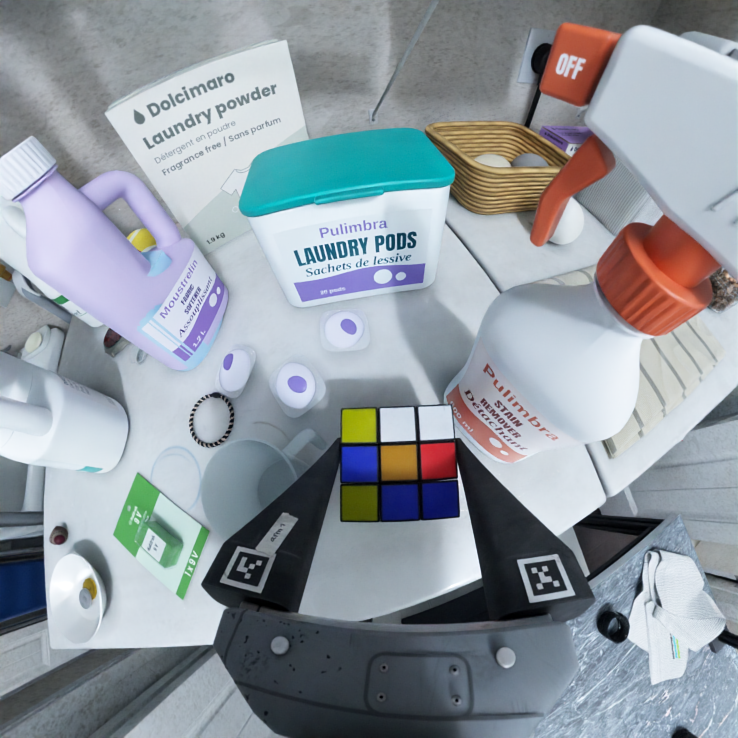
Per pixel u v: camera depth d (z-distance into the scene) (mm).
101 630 169
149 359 296
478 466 142
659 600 304
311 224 197
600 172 51
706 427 453
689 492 521
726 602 504
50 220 105
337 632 62
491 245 320
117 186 147
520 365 114
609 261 64
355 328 259
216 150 245
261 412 258
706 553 714
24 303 448
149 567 198
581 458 214
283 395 245
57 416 168
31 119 214
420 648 56
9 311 437
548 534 91
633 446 209
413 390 255
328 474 147
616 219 306
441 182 172
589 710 256
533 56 357
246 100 213
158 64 245
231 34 250
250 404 262
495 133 349
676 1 224
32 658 563
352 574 197
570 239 284
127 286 167
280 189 178
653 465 653
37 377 171
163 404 270
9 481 528
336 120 448
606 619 309
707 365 222
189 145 222
